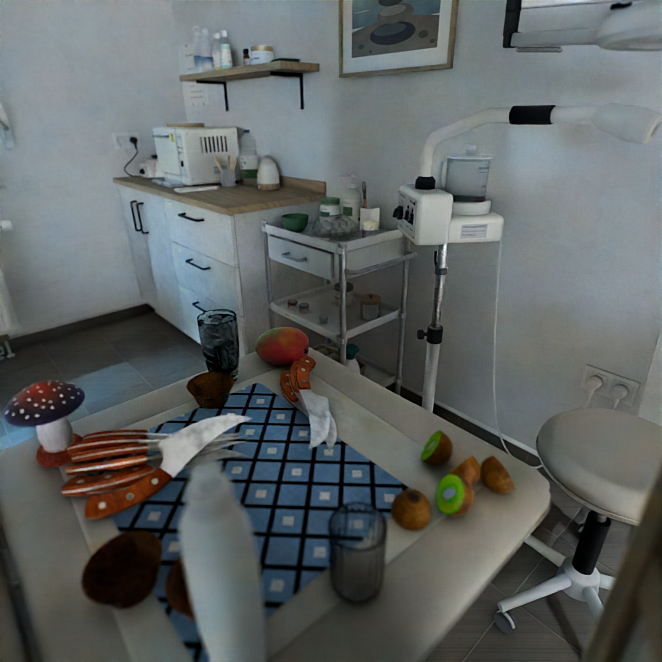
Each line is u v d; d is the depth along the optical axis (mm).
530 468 722
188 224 2112
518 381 1633
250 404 875
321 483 686
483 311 1654
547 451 1034
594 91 1197
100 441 701
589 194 1279
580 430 1069
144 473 666
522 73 1314
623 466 959
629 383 1341
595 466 961
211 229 1956
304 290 2205
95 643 485
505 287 1559
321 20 1808
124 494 640
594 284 1341
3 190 2342
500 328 1622
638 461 971
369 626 499
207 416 841
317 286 2255
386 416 847
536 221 1413
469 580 561
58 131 2419
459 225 1152
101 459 695
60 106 2390
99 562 537
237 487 680
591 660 359
